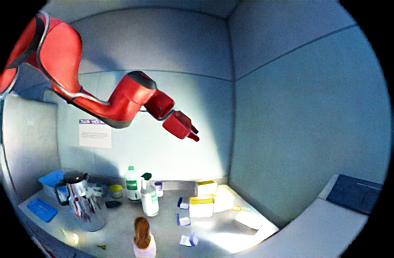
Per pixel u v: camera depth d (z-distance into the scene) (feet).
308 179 0.893
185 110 2.514
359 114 0.297
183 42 2.416
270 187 1.506
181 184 2.503
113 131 2.149
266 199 1.513
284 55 1.207
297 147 1.158
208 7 2.183
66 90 0.401
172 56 2.377
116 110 0.796
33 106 0.796
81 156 1.929
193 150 2.596
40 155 1.025
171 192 2.331
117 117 0.826
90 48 1.779
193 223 1.388
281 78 1.381
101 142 2.072
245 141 2.346
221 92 2.706
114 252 0.545
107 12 1.665
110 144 2.130
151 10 2.081
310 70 0.854
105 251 0.497
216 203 1.669
